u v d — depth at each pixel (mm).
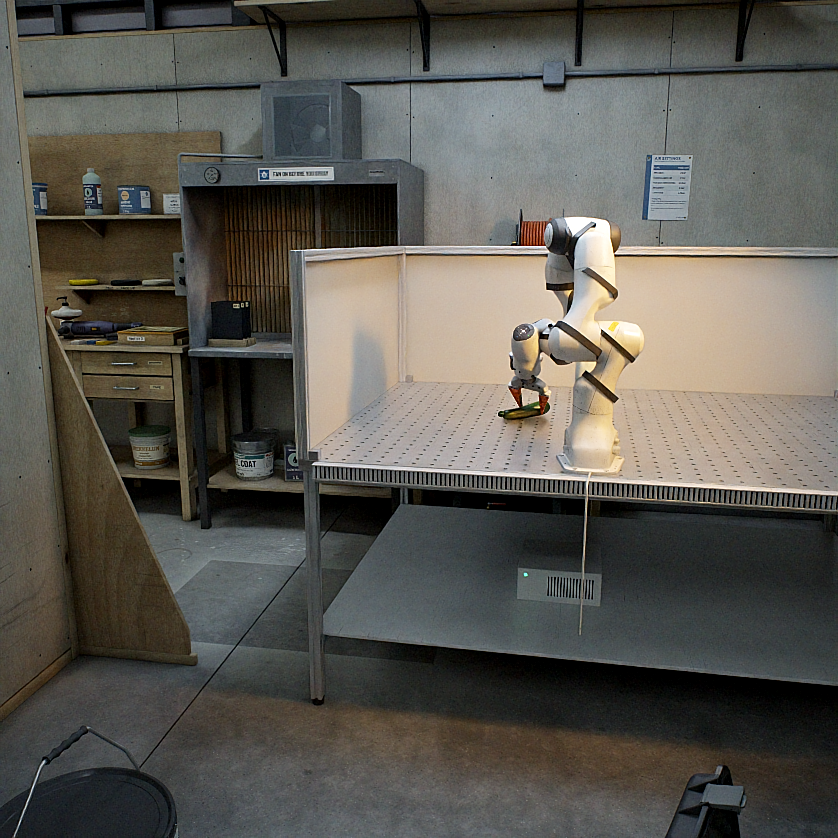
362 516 4081
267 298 4086
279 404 4374
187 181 3545
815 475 2105
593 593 2564
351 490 3770
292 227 3978
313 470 2217
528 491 2106
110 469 2543
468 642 2342
